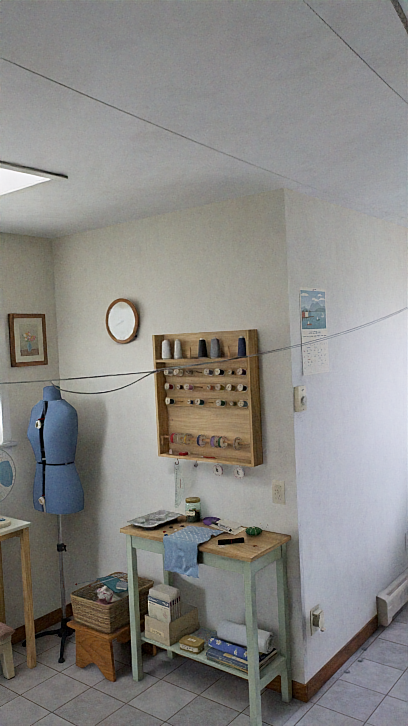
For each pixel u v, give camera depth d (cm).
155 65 150.9
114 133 198.5
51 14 125.4
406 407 404.0
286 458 289.5
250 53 146.9
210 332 312.3
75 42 137.5
